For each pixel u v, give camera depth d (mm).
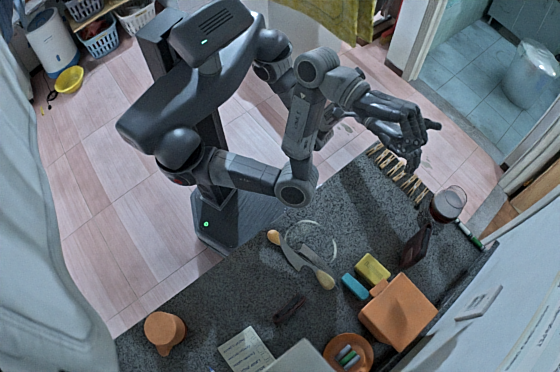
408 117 529
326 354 780
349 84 563
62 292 180
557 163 1461
